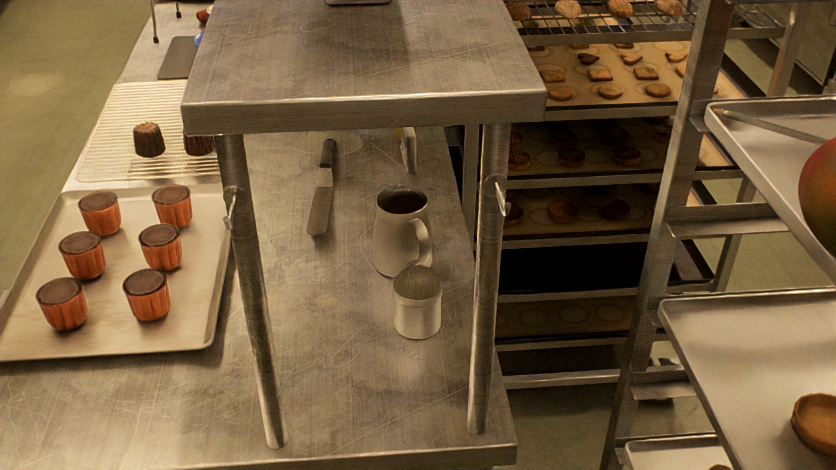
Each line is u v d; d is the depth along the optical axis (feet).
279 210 4.277
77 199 4.333
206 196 4.377
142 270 3.572
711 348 2.905
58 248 3.697
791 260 8.446
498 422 3.096
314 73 2.217
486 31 2.466
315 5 2.648
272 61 2.283
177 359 3.371
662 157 5.632
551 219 5.882
